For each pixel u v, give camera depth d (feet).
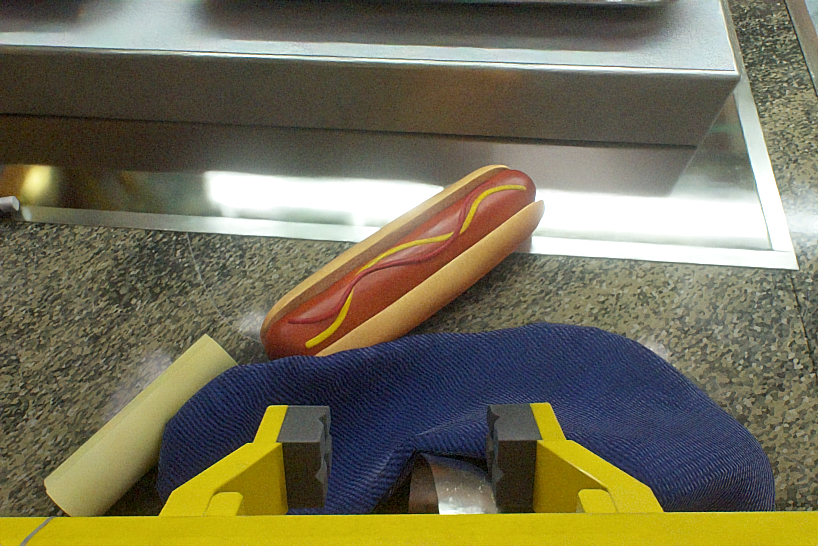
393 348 0.800
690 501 0.646
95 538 0.290
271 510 0.413
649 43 0.944
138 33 1.010
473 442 0.680
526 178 0.907
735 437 0.733
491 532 0.290
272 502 0.412
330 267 0.842
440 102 1.010
